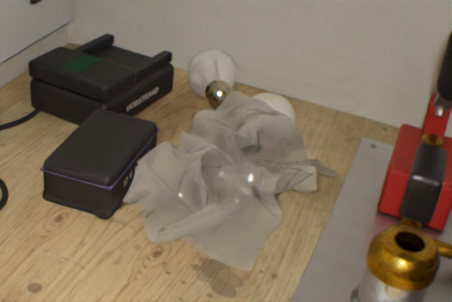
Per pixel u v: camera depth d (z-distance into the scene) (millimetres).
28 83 844
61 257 577
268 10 791
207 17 836
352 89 788
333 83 797
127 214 628
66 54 768
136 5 876
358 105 794
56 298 537
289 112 701
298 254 584
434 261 461
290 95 834
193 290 546
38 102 774
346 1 737
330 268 556
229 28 829
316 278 546
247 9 804
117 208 625
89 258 577
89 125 668
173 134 747
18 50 745
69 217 623
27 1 731
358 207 627
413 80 742
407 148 618
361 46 755
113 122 673
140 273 563
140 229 610
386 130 768
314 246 593
